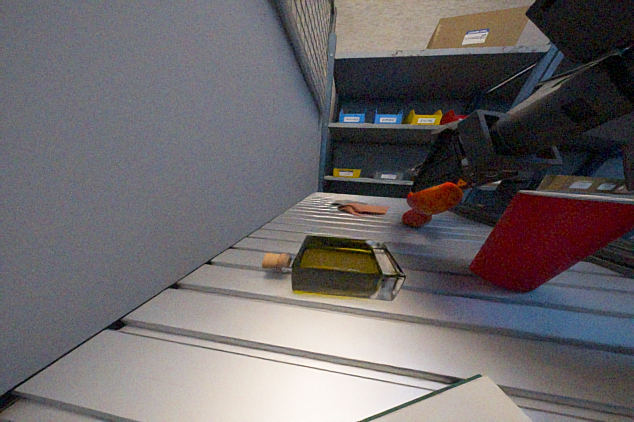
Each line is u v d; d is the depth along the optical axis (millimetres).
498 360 120
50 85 88
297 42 366
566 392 104
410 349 124
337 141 1310
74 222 103
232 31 202
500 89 918
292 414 87
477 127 144
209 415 85
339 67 809
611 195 848
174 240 170
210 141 195
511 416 86
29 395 89
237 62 218
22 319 91
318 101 669
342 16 959
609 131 102
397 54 709
